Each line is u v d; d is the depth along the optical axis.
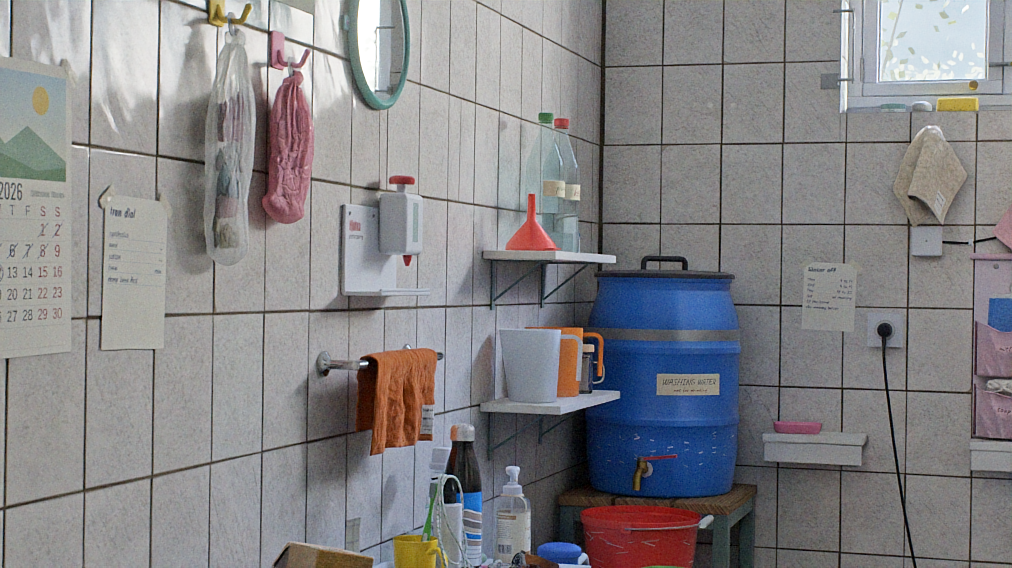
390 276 2.819
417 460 2.982
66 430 1.883
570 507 3.813
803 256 4.068
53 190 1.847
